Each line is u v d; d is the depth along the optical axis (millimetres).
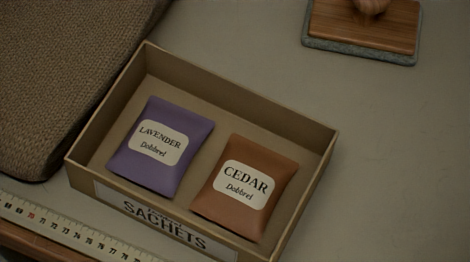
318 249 702
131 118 747
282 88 769
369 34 777
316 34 776
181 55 781
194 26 795
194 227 658
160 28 793
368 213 718
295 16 805
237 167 706
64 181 720
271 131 744
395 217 717
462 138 754
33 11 725
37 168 682
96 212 709
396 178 734
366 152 744
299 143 738
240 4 809
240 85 711
